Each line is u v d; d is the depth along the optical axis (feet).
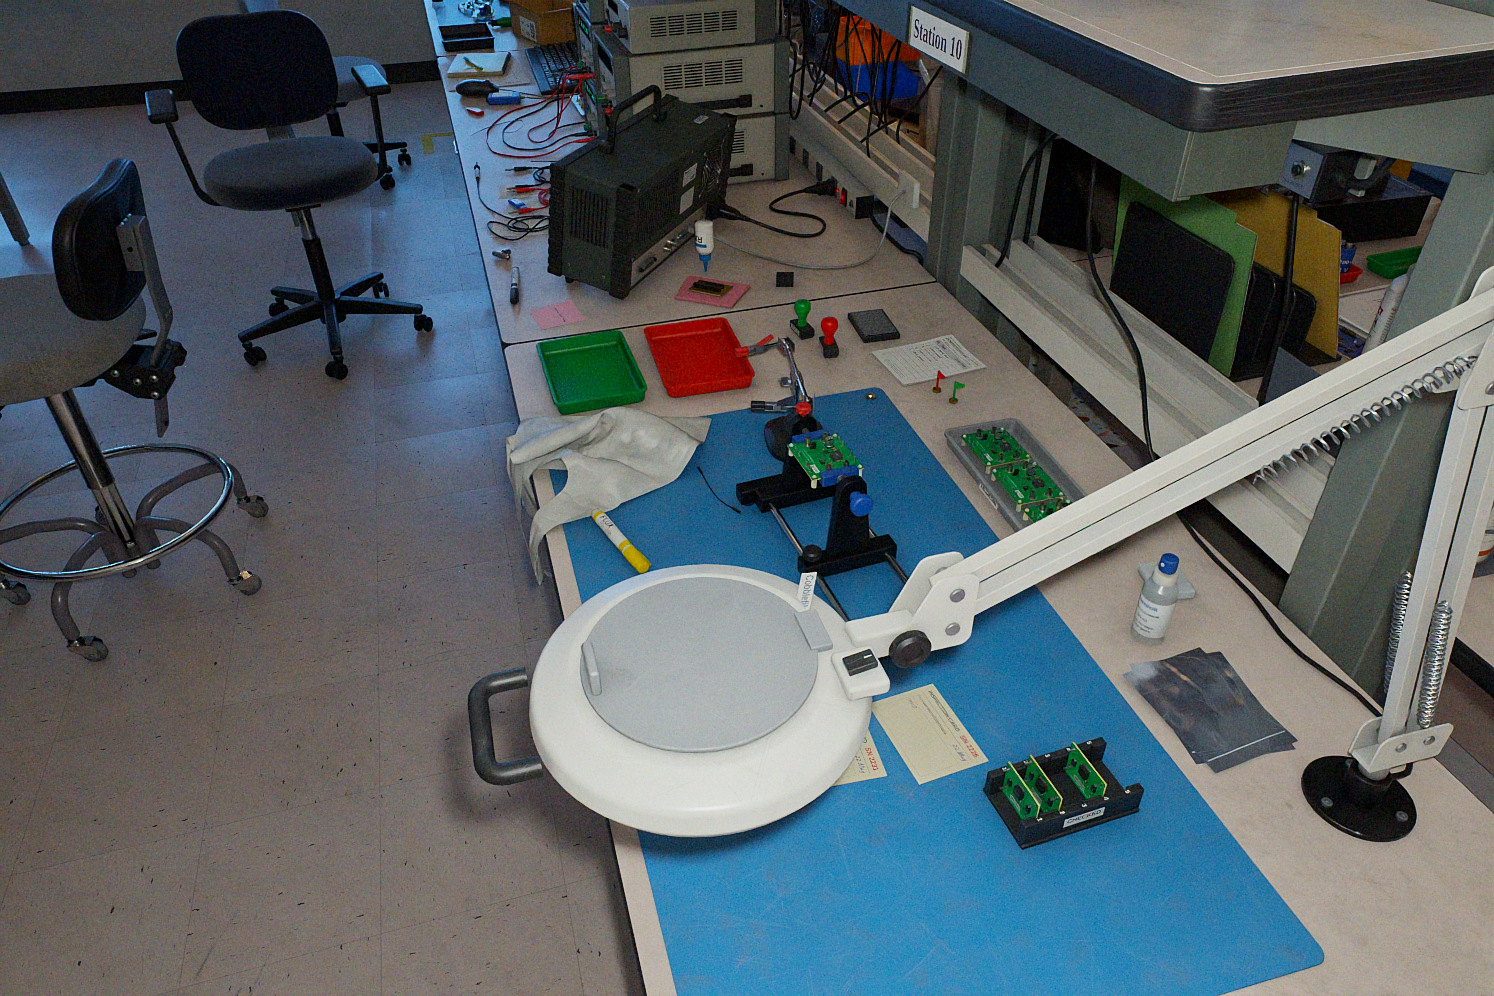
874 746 3.294
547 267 5.930
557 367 5.257
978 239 5.662
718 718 1.884
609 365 5.265
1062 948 2.758
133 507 8.852
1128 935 2.785
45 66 17.448
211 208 14.239
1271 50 2.488
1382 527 3.429
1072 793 3.126
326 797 6.435
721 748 1.834
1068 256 6.242
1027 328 5.152
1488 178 2.768
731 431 4.765
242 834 6.238
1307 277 5.036
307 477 9.159
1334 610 3.631
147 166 15.588
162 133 16.813
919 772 3.211
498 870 6.003
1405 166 12.156
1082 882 2.909
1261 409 2.068
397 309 11.044
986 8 3.073
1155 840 3.013
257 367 10.735
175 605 7.862
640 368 5.255
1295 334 5.195
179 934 5.741
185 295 12.101
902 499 4.330
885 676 1.961
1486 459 2.327
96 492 7.559
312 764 6.640
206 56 9.868
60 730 6.914
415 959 5.589
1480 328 2.111
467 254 12.926
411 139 16.472
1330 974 2.705
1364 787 3.028
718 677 1.965
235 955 5.635
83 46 17.428
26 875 6.060
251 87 10.153
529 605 7.785
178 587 8.024
